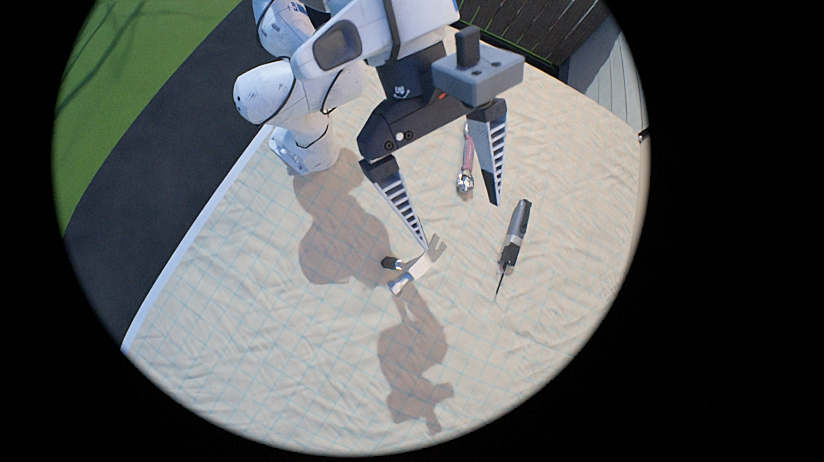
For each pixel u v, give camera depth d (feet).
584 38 5.682
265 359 2.010
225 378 1.934
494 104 0.725
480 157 0.841
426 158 2.674
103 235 4.960
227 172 5.556
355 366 2.018
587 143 2.807
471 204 2.523
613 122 2.933
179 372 1.915
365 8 0.495
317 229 2.400
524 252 2.372
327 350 2.056
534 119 2.885
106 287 4.591
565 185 2.618
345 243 2.365
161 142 5.746
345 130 2.756
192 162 5.606
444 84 0.474
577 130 2.861
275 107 1.488
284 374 1.975
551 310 2.183
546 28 6.072
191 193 5.370
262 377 1.957
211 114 6.026
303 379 1.967
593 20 5.157
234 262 2.274
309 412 1.871
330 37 0.506
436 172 2.626
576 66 5.915
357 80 1.557
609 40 4.659
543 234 2.434
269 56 6.649
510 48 7.054
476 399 1.917
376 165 0.690
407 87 0.618
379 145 0.657
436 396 1.936
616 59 4.277
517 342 2.089
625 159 2.757
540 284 2.268
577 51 6.104
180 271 2.222
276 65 1.489
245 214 2.425
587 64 5.426
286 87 1.456
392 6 0.478
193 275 2.217
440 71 0.466
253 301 2.169
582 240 2.415
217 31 6.928
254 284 2.218
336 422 1.848
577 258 2.352
